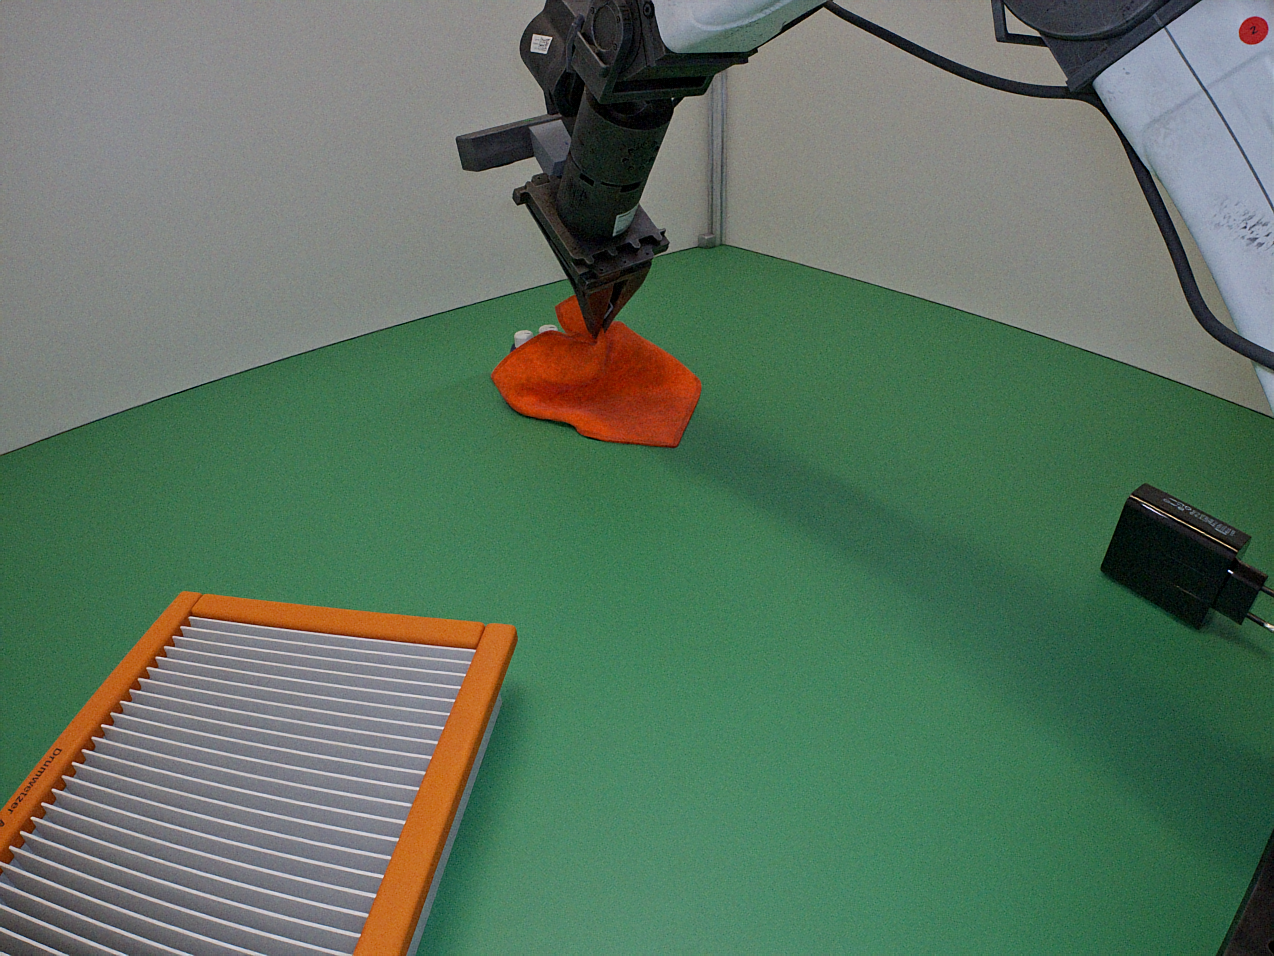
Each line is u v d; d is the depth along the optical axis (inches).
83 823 9.49
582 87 17.21
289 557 17.66
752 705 13.22
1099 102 8.38
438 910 10.03
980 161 27.49
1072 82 7.63
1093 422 21.80
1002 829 10.60
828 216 34.85
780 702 13.24
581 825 11.25
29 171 20.64
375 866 9.31
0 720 12.90
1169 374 24.38
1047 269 26.96
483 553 17.53
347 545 18.01
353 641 12.87
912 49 10.89
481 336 30.21
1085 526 17.21
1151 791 10.77
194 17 21.87
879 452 20.75
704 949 9.43
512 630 12.74
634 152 16.75
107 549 18.19
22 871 8.54
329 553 17.75
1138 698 12.50
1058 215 25.75
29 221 21.29
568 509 18.98
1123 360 25.70
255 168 25.59
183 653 12.64
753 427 22.34
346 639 12.88
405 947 8.13
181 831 9.40
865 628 14.75
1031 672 13.36
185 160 23.88
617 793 11.75
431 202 30.64
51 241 22.04
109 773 10.17
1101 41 7.17
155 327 25.66
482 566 17.10
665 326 30.16
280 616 13.17
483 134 19.39
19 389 23.20
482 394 25.27
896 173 30.88
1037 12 7.26
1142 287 24.11
